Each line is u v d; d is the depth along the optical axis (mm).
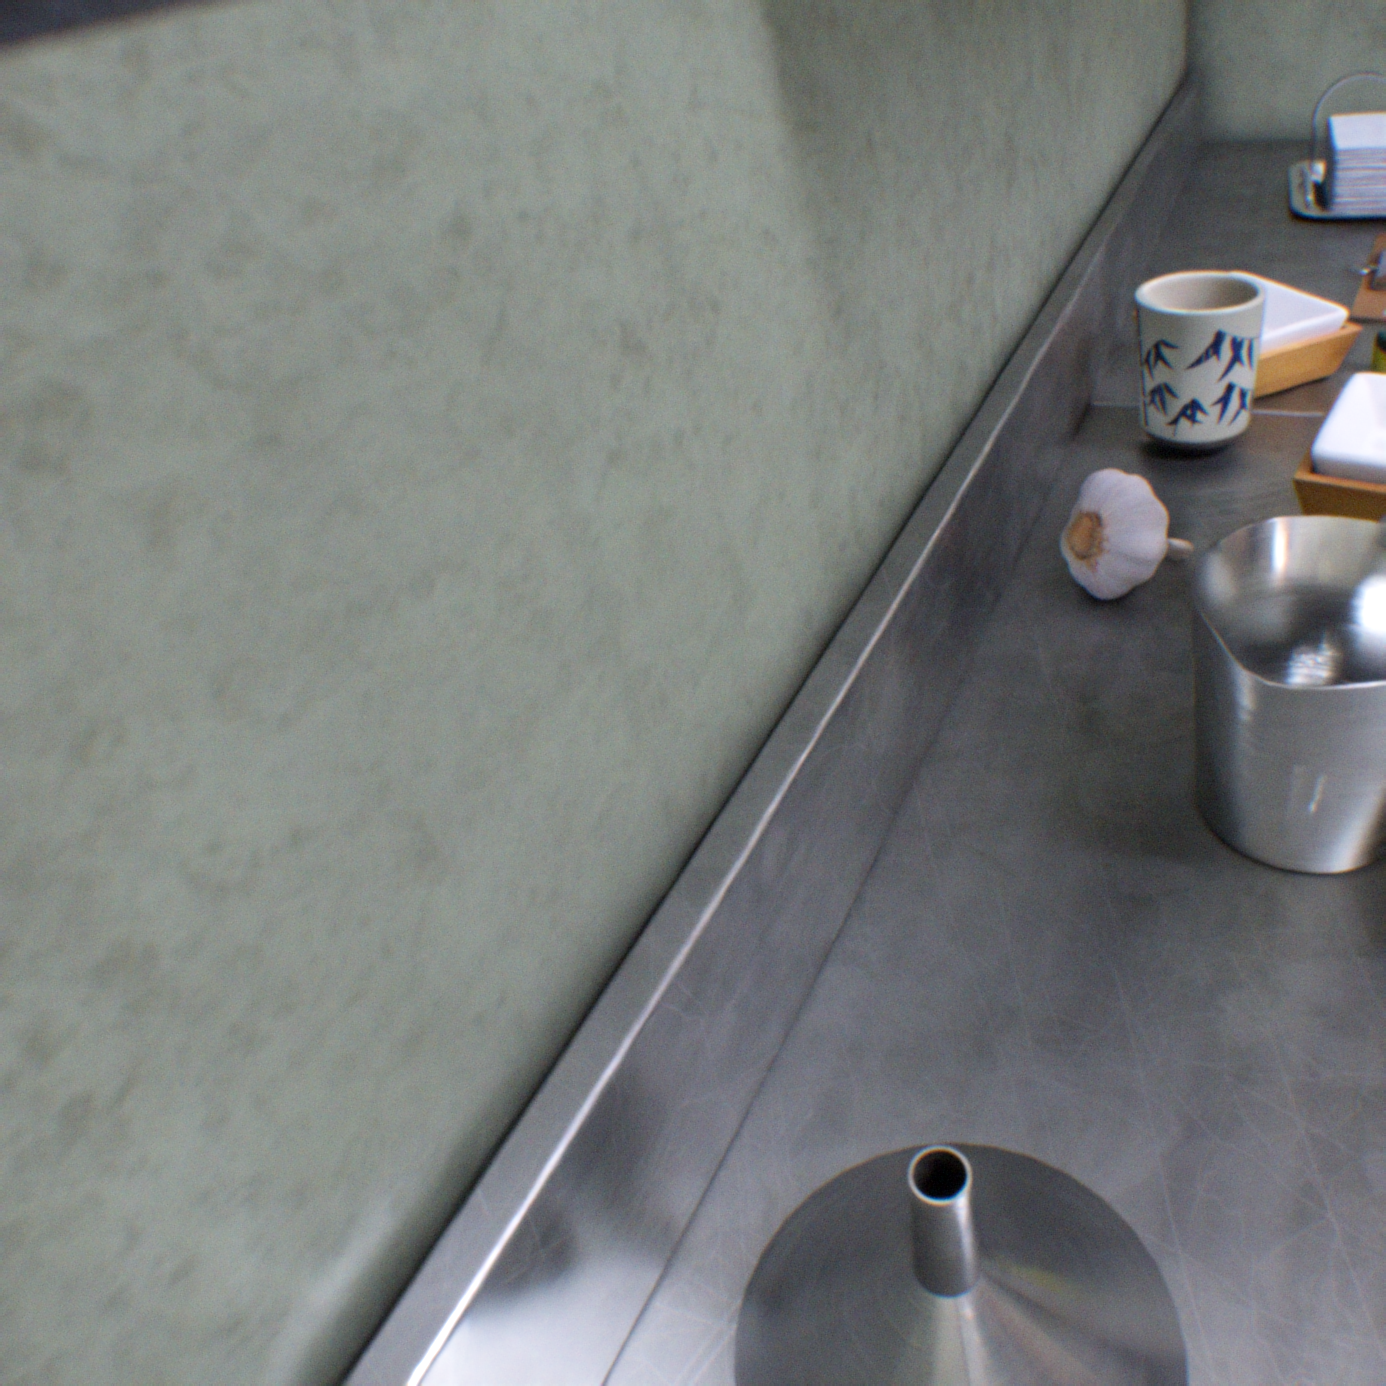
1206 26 1152
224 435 156
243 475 160
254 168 152
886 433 408
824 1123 320
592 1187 247
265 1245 183
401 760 201
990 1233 228
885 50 359
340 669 185
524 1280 226
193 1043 165
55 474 133
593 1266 253
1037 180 576
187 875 161
